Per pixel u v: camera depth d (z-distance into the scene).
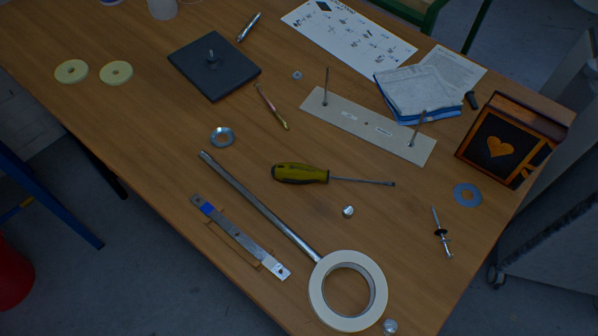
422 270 0.642
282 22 0.950
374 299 0.590
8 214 1.598
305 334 0.590
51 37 0.913
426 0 1.063
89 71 0.860
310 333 0.590
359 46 0.909
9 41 0.905
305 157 0.751
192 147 0.760
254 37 0.921
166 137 0.772
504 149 0.665
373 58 0.889
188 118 0.796
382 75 0.850
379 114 0.802
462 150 0.730
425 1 1.021
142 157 0.747
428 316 0.605
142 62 0.875
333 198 0.707
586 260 1.203
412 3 1.049
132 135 0.773
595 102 0.876
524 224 1.304
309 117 0.801
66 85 0.838
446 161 0.750
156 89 0.835
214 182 0.721
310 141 0.771
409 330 0.594
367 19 0.958
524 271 1.372
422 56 0.895
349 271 0.639
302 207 0.697
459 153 0.740
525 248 1.248
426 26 1.037
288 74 0.862
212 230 0.667
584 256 1.186
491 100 0.638
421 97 0.814
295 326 0.595
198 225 0.677
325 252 0.655
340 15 0.964
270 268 0.621
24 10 0.961
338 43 0.913
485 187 0.722
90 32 0.924
